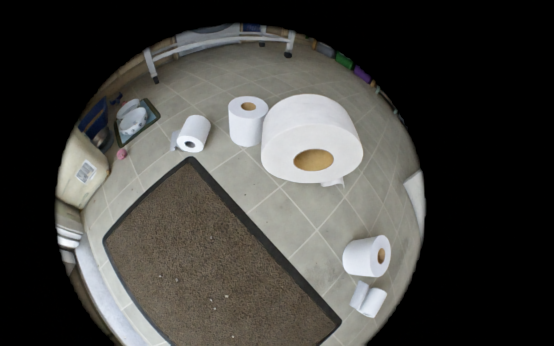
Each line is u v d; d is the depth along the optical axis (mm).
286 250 361
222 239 361
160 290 322
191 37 516
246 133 380
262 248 357
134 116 468
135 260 339
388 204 400
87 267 312
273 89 531
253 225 374
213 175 411
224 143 440
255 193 399
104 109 409
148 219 370
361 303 290
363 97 621
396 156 478
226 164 420
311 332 292
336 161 281
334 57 902
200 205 382
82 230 347
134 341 256
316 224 379
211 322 305
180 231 364
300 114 214
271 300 323
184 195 389
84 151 256
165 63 688
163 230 363
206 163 420
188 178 401
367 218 384
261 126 369
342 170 309
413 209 399
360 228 376
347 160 267
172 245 354
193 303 318
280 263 349
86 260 319
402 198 411
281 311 314
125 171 416
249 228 370
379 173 434
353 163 271
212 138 445
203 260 347
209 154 429
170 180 400
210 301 321
